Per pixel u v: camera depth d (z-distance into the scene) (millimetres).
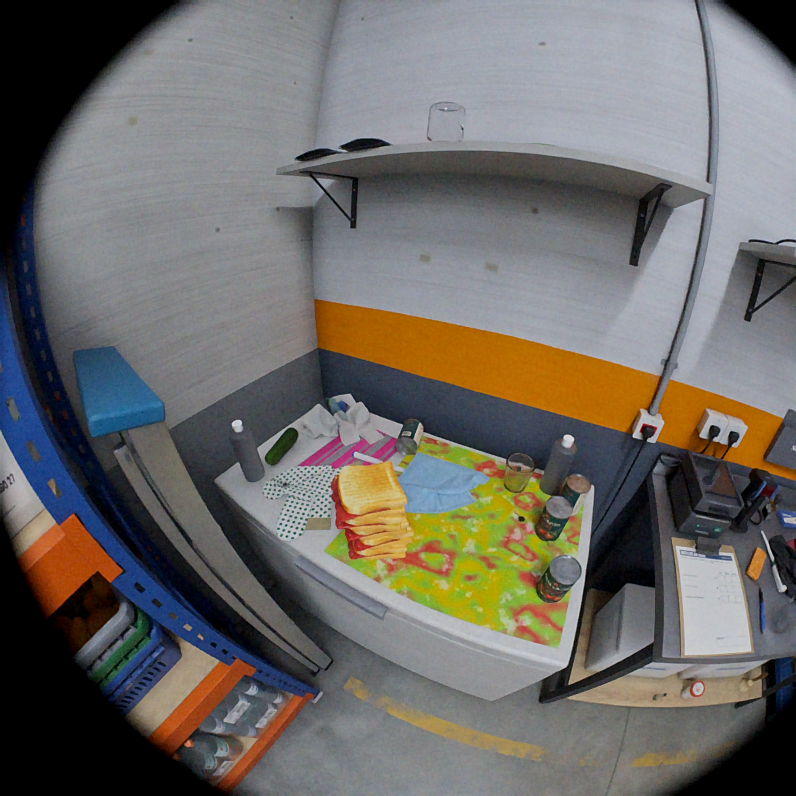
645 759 414
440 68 585
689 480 650
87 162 215
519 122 602
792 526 526
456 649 526
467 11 458
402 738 636
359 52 613
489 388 963
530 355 866
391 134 730
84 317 353
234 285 761
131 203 377
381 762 525
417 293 925
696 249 563
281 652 871
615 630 738
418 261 880
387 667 918
